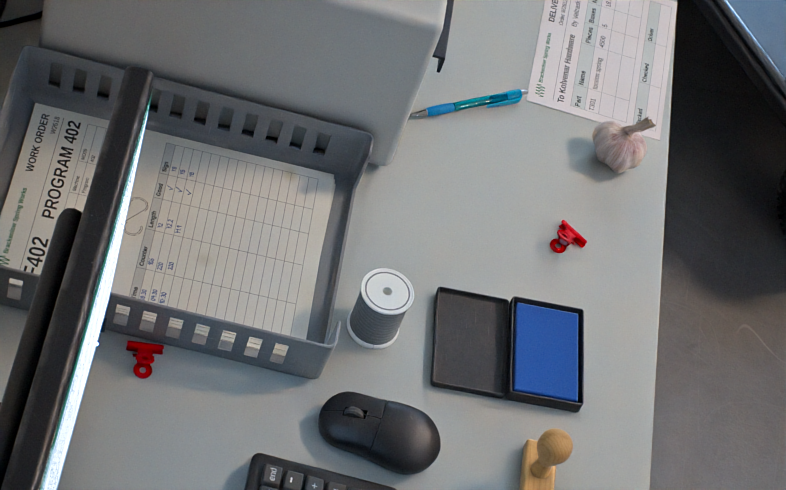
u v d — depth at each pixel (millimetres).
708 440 2732
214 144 1854
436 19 1719
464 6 2047
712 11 2843
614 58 2053
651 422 1790
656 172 1974
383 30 1726
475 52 2012
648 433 1782
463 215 1881
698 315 2860
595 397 1791
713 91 3140
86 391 1668
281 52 1767
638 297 1873
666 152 1993
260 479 1636
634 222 1927
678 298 2870
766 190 3039
